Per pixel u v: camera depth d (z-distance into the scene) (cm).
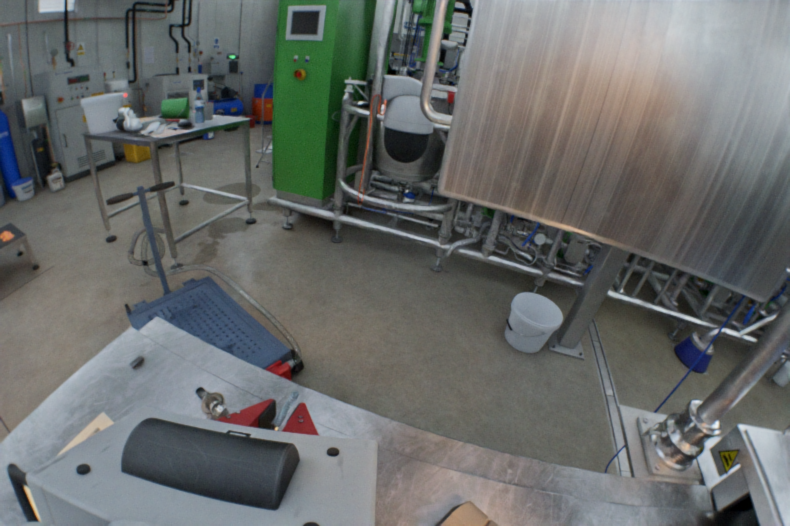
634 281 301.7
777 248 31.6
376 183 336.5
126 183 316.5
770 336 33.1
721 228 34.0
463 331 200.0
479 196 43.0
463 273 258.1
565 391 167.8
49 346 122.5
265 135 583.7
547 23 29.7
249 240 249.7
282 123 229.6
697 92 27.5
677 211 35.4
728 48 23.3
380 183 336.6
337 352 169.9
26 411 89.9
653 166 33.9
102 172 340.3
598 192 37.9
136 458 9.0
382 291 221.8
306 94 213.3
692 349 194.3
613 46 28.7
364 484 11.4
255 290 200.1
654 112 30.7
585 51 30.0
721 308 223.9
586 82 31.8
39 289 152.1
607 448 137.0
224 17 511.6
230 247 236.8
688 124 29.8
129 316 135.9
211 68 536.5
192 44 473.1
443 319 207.0
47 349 120.5
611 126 33.4
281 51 200.1
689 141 30.7
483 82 35.4
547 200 40.5
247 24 578.6
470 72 35.2
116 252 204.4
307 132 228.6
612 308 249.7
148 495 8.1
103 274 181.1
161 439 9.8
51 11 214.4
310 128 226.3
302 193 256.9
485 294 238.1
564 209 40.4
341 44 198.8
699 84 27.0
